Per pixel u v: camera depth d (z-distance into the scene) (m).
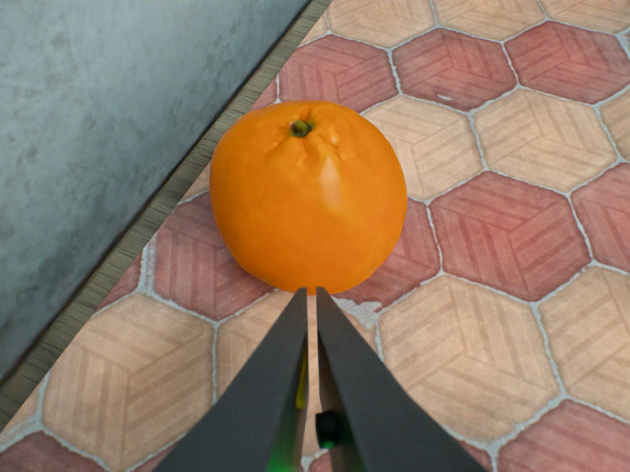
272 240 0.139
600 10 0.244
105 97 0.186
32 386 0.159
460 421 0.149
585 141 0.202
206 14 0.222
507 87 0.219
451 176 0.195
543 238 0.180
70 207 0.190
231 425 0.074
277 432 0.074
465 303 0.168
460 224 0.184
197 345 0.163
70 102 0.173
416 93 0.219
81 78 0.174
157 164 0.229
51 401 0.155
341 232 0.138
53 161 0.175
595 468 0.141
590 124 0.207
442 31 0.240
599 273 0.172
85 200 0.196
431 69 0.226
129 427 0.150
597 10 0.244
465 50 0.232
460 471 0.066
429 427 0.073
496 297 0.169
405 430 0.073
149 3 0.190
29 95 0.158
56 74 0.164
